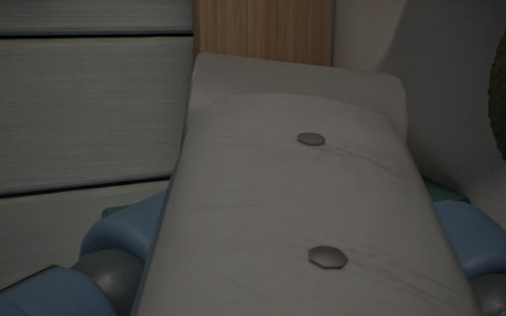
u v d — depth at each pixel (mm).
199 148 53
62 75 388
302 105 59
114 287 111
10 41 374
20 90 380
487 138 325
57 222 406
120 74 402
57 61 385
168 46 410
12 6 368
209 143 52
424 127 366
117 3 391
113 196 417
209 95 64
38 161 393
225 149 50
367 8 402
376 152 53
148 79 410
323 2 427
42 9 375
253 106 58
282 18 418
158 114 417
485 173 329
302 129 54
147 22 401
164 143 423
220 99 61
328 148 51
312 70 69
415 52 366
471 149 335
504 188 319
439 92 352
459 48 336
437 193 343
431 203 51
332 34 436
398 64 380
